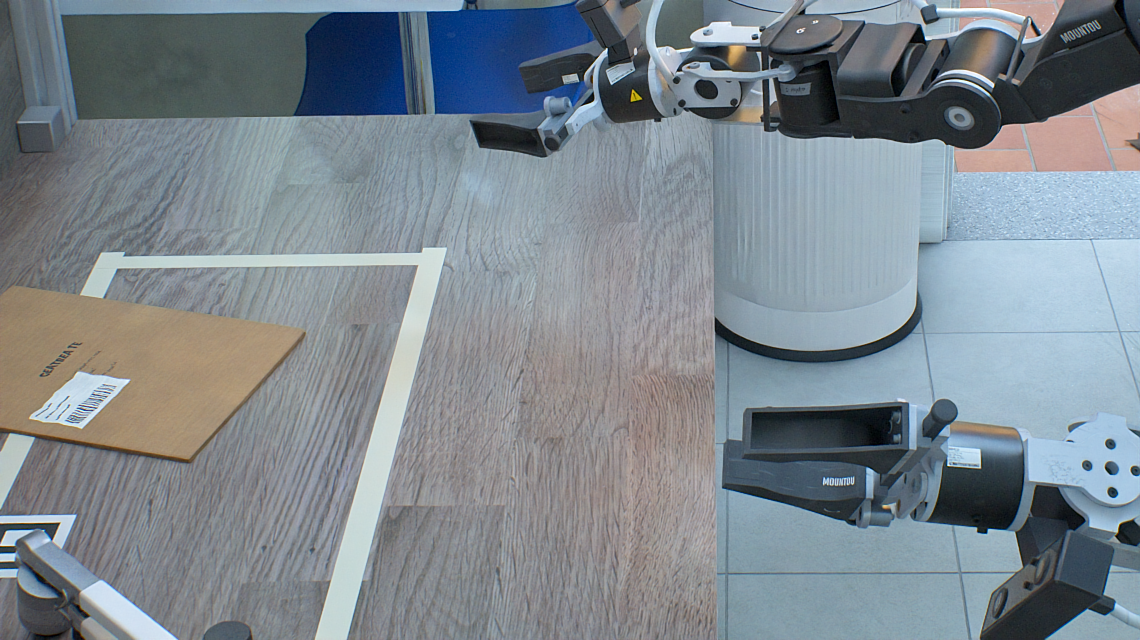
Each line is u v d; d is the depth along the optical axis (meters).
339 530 1.615
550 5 3.369
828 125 1.608
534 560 1.577
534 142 1.678
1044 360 3.204
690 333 1.865
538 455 1.700
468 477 1.675
